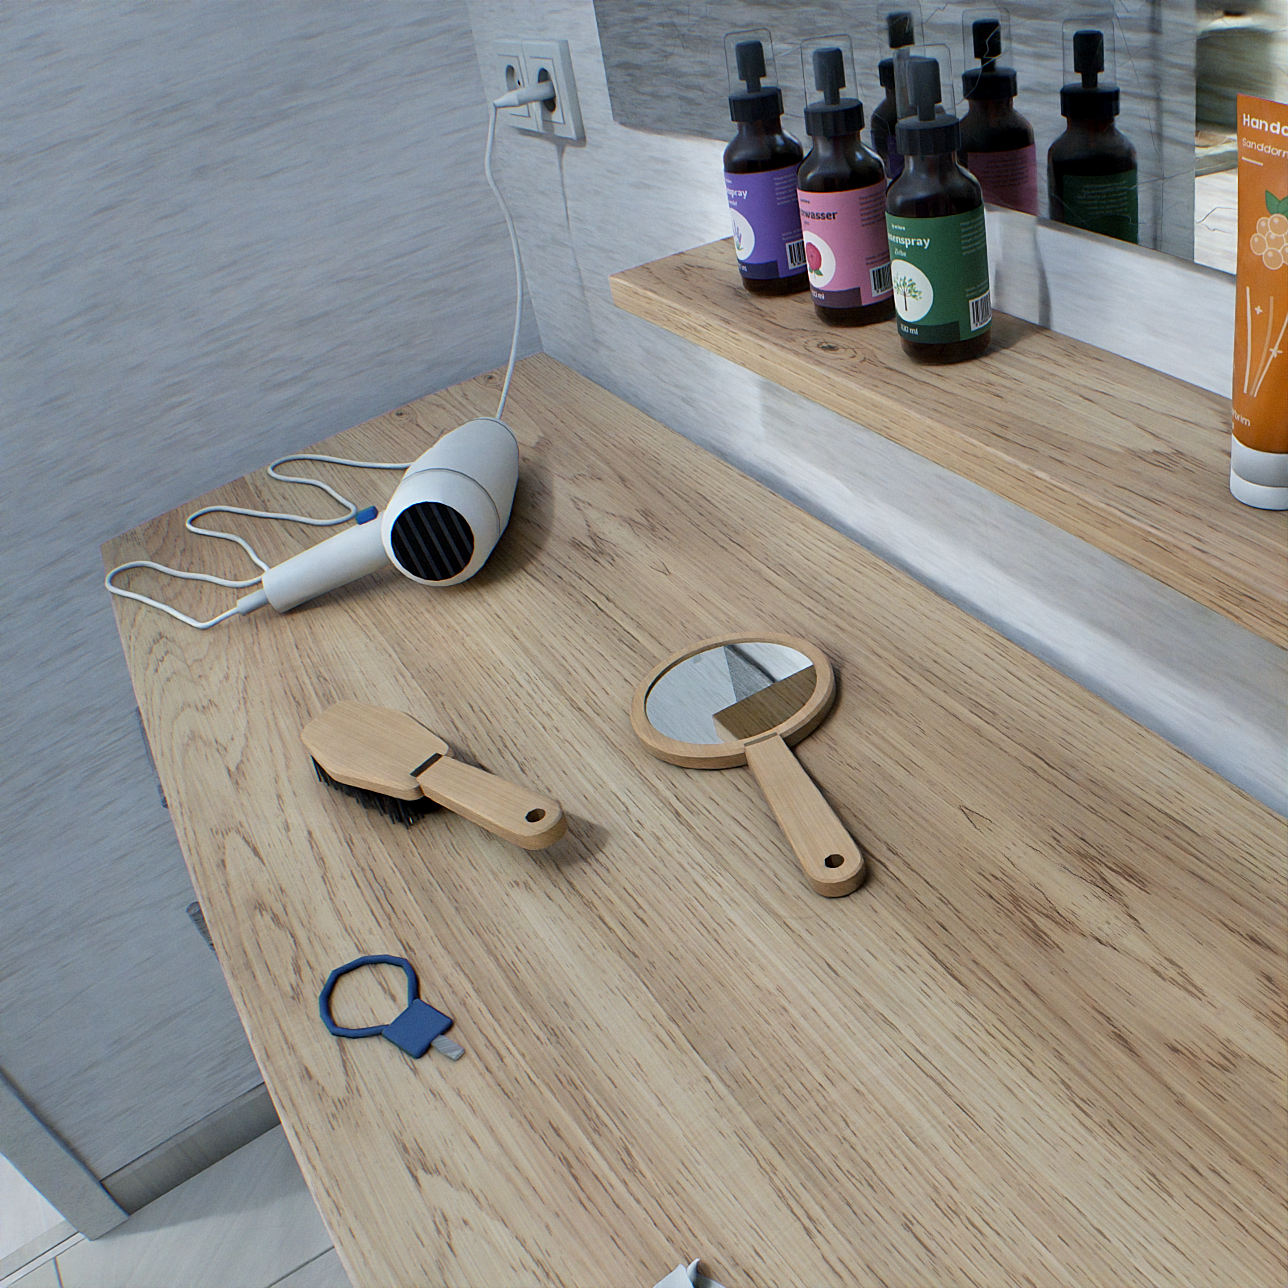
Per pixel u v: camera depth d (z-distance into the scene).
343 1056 0.553
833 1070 0.544
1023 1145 0.514
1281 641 0.446
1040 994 0.571
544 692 0.756
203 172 0.917
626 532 0.898
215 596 0.884
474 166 1.088
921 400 0.564
